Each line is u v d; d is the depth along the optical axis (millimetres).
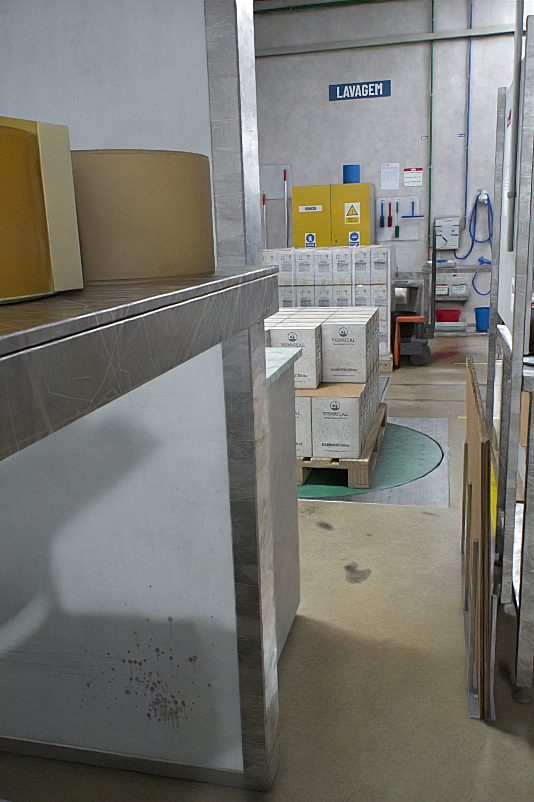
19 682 1736
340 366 3743
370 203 7860
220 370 1420
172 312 222
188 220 279
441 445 4137
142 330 200
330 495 3430
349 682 2018
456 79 7806
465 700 1924
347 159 8272
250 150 1358
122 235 264
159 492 1518
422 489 3463
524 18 7517
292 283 6264
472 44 7689
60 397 157
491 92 7756
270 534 1589
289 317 4044
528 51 1523
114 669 1658
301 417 3516
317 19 7992
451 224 8056
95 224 261
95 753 1727
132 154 259
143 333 200
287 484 2122
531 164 1573
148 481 1518
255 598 1518
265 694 1575
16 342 141
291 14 8044
